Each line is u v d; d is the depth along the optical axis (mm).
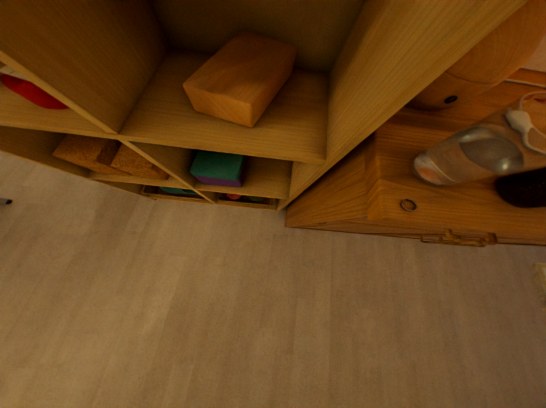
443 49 118
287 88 360
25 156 440
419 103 252
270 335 851
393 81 160
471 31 107
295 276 959
